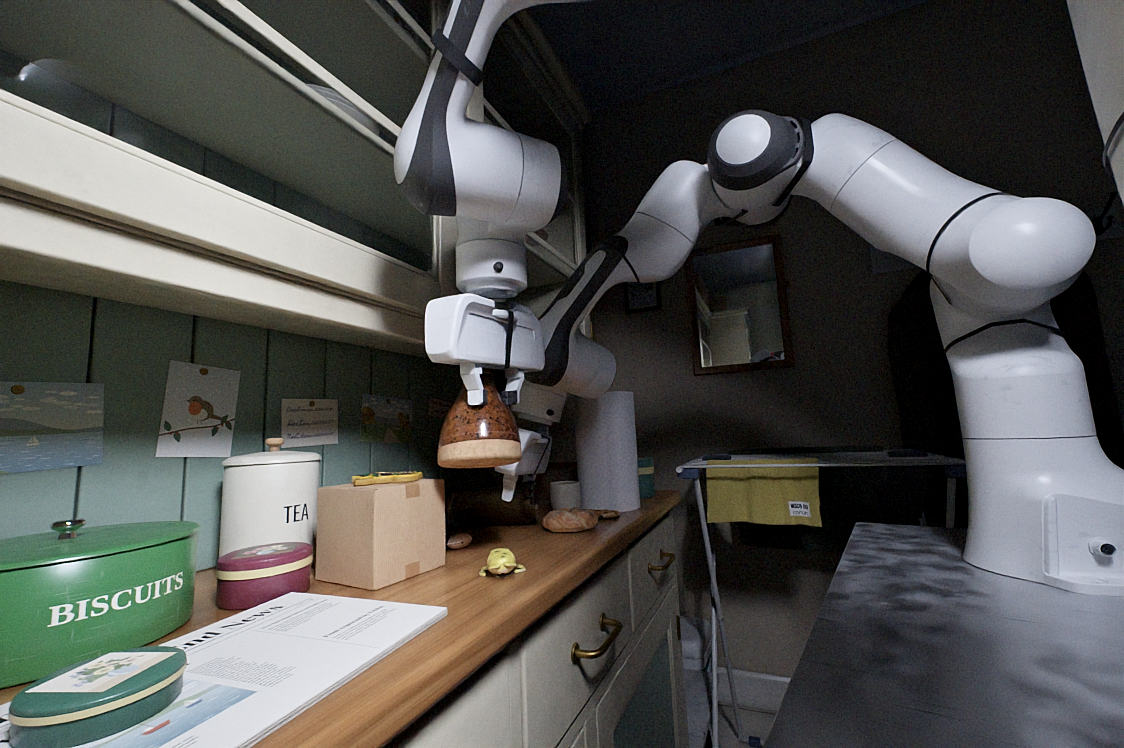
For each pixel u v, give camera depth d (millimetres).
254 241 449
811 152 609
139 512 549
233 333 664
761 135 598
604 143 2252
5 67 483
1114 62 154
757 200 667
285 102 574
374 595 475
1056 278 447
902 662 326
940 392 1574
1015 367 502
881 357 1710
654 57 2005
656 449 1999
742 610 1803
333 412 801
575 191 1283
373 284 581
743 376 1891
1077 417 479
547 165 488
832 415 1752
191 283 414
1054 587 451
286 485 578
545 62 1150
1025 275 454
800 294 1839
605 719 649
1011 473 497
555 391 815
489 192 469
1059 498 464
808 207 1861
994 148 1642
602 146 2255
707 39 1925
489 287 558
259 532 557
